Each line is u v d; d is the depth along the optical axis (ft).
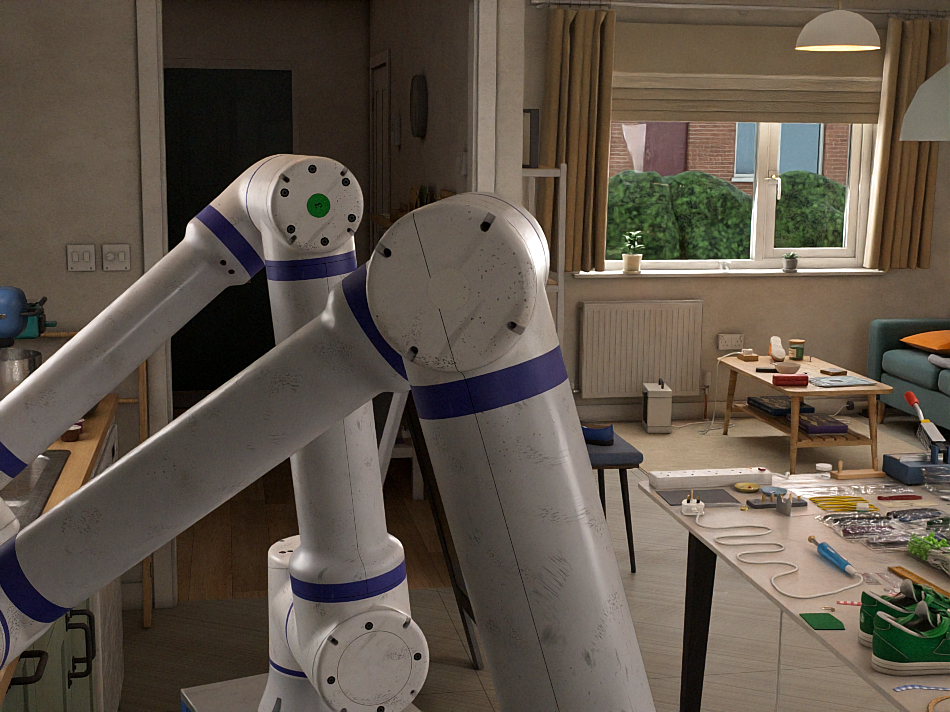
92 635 8.585
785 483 10.711
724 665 13.338
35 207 13.876
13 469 5.645
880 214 24.646
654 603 15.098
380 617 5.691
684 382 24.660
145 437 14.062
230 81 26.375
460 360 3.025
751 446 22.767
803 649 13.778
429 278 3.002
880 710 12.320
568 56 22.795
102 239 14.054
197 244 5.776
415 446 12.741
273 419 3.680
